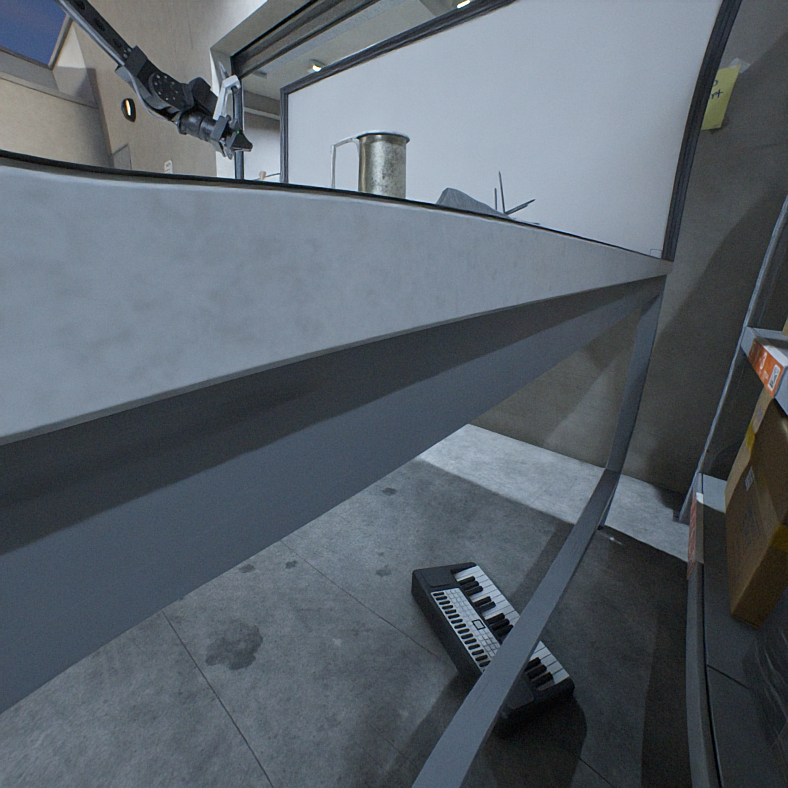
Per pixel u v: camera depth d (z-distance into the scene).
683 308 1.157
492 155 1.100
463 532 1.137
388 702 0.659
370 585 0.938
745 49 0.914
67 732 0.593
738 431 1.134
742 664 0.529
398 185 0.663
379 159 0.635
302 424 0.081
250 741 0.586
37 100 3.787
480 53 1.024
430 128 1.203
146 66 0.672
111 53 0.621
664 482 1.328
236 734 0.594
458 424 0.138
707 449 1.048
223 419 0.066
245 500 0.074
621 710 0.642
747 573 0.606
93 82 4.017
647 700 0.658
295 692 0.667
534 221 1.080
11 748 0.581
